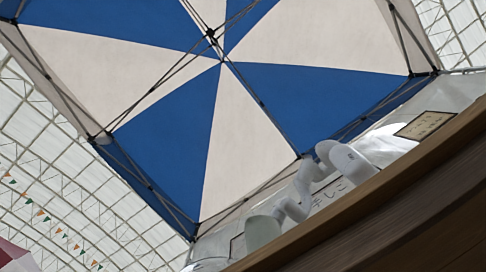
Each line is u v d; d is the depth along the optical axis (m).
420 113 1.257
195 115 2.098
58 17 1.605
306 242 0.289
